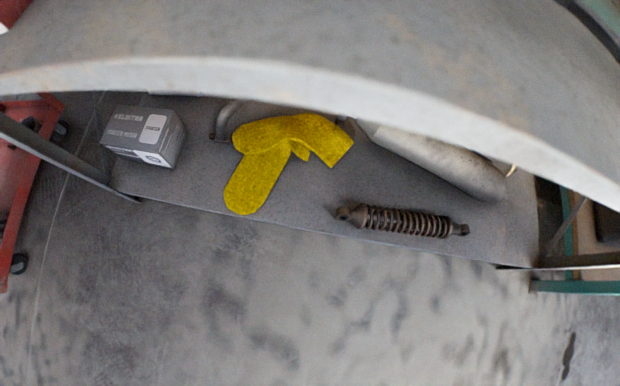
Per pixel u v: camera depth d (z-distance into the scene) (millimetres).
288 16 96
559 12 98
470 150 411
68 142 759
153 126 458
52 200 709
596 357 354
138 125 462
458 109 79
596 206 355
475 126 82
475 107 78
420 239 458
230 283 606
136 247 647
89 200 695
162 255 636
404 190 487
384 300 560
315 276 593
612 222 293
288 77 93
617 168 61
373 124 455
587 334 398
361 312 559
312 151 524
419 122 95
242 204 501
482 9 95
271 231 629
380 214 470
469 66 84
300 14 96
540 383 403
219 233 639
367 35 91
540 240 533
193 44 95
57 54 107
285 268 604
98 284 629
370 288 572
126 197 608
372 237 470
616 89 74
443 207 469
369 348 533
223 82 105
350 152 517
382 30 91
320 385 521
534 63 83
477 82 82
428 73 84
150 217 664
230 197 507
